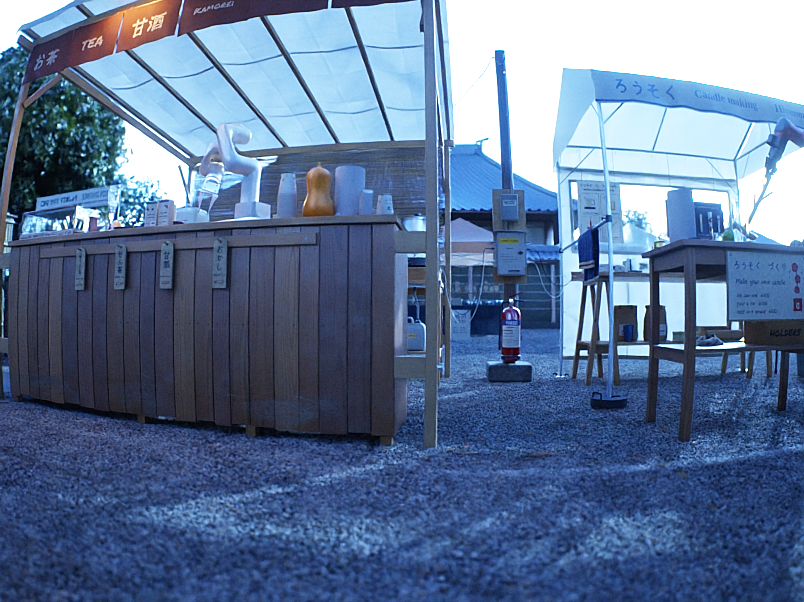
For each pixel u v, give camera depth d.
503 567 0.908
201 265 2.033
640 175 4.078
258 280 2.000
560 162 4.202
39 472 1.246
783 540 0.785
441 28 2.633
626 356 4.073
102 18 2.169
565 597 0.754
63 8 2.043
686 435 1.743
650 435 1.930
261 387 1.989
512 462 1.680
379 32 2.709
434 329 1.909
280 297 1.987
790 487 1.062
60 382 2.126
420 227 3.856
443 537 1.068
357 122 3.930
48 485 1.144
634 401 2.733
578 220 4.114
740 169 3.860
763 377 3.348
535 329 18.246
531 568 0.892
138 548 0.886
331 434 2.116
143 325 2.063
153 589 0.740
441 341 4.143
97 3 2.109
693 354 1.749
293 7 1.980
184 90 3.277
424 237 1.922
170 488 1.291
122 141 20.512
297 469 1.594
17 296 2.179
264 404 1.986
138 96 3.238
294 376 1.973
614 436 1.950
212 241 2.016
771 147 1.905
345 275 1.956
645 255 2.179
